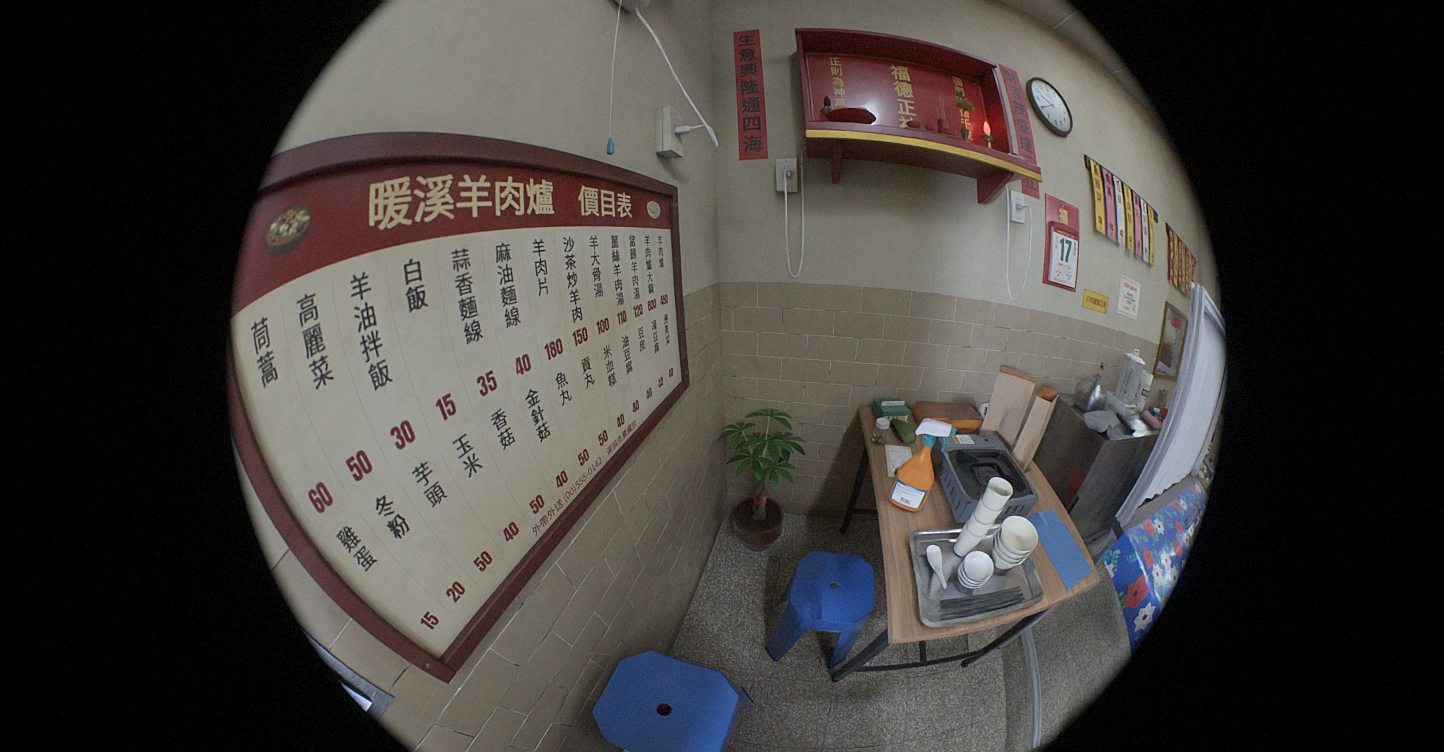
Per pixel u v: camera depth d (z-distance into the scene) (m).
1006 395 0.779
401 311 0.170
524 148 0.259
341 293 0.101
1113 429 0.531
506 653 0.229
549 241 0.356
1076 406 0.762
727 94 0.889
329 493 0.076
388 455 0.153
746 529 1.251
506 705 0.168
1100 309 0.674
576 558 0.439
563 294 0.400
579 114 0.351
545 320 0.371
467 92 0.160
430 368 0.208
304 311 0.062
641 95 0.492
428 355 0.205
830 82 0.767
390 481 0.150
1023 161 0.472
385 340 0.155
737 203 1.062
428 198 0.170
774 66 0.795
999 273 0.859
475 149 0.195
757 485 1.260
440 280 0.209
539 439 0.368
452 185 0.193
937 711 0.381
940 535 0.553
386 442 0.153
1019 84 0.454
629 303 0.577
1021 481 0.555
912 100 0.704
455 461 0.234
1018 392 0.738
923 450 0.621
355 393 0.123
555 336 0.393
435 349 0.213
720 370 1.303
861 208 0.950
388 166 0.110
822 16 0.626
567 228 0.385
